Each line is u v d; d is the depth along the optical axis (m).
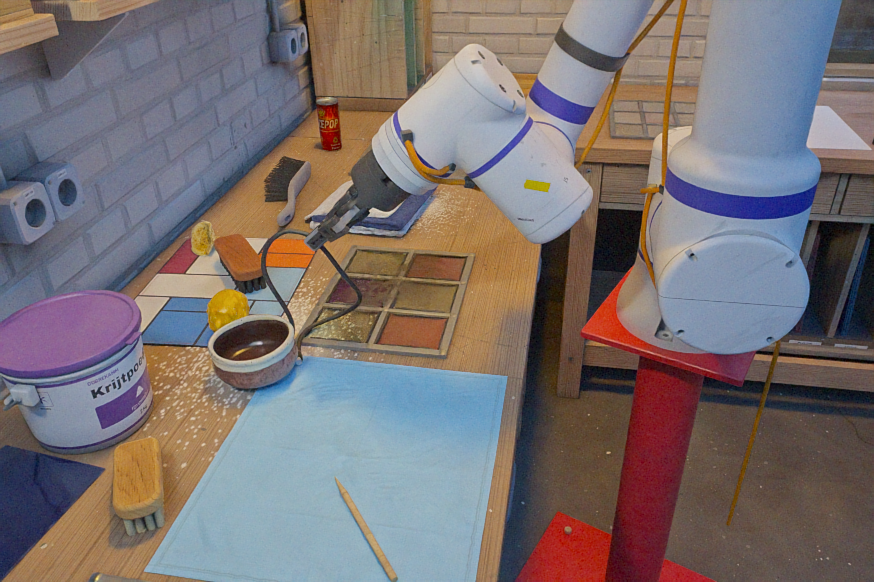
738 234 0.752
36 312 0.899
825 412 2.206
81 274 1.152
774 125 0.707
